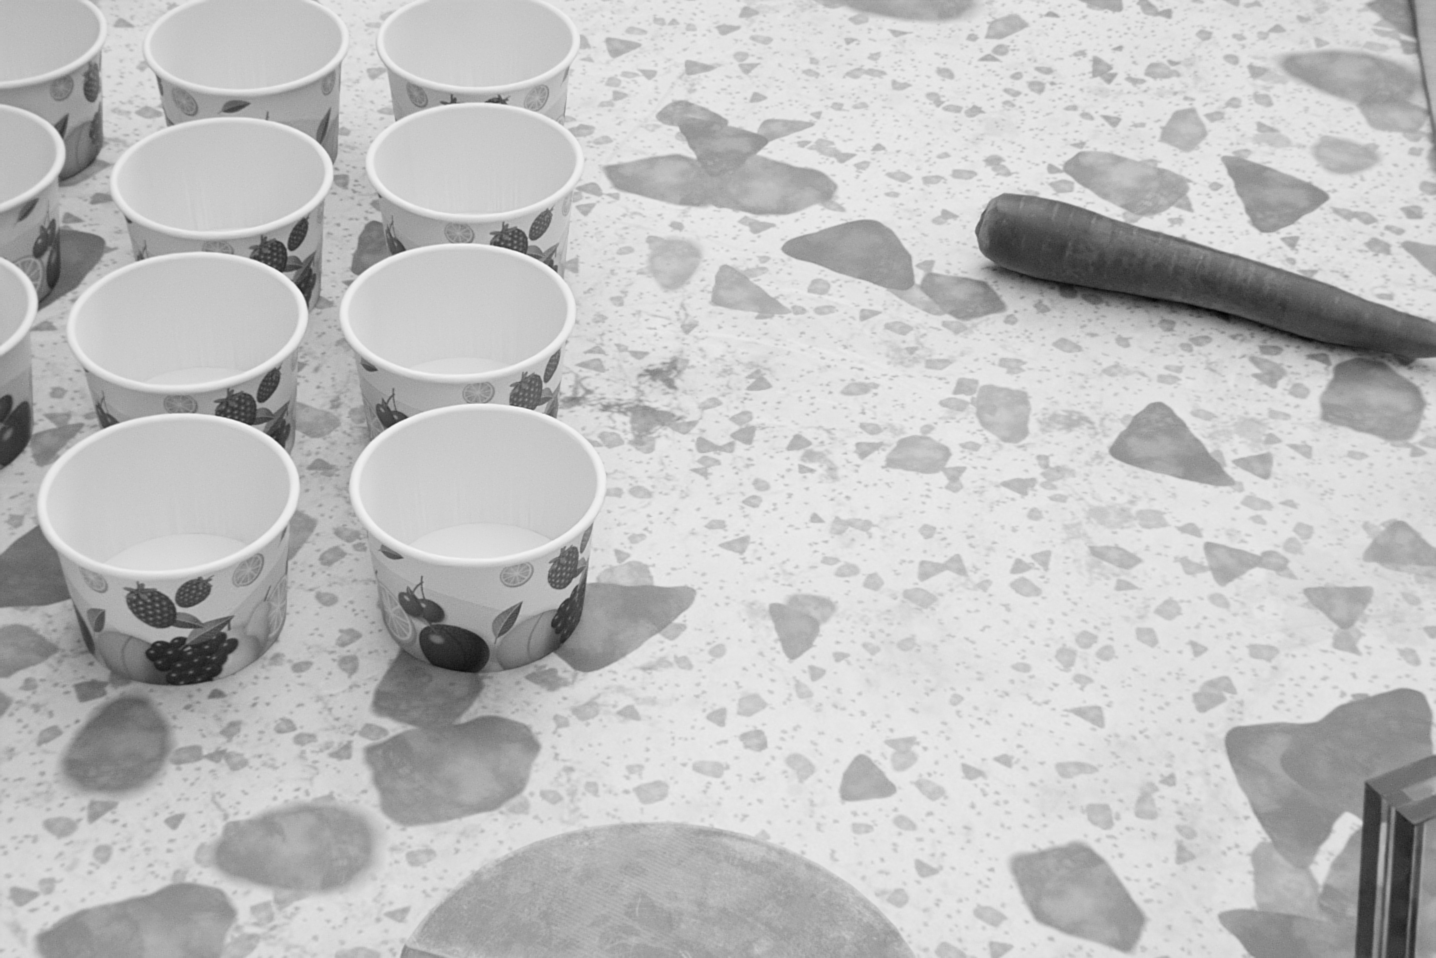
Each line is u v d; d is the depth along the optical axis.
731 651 0.791
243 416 0.822
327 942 0.699
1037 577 0.822
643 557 0.824
